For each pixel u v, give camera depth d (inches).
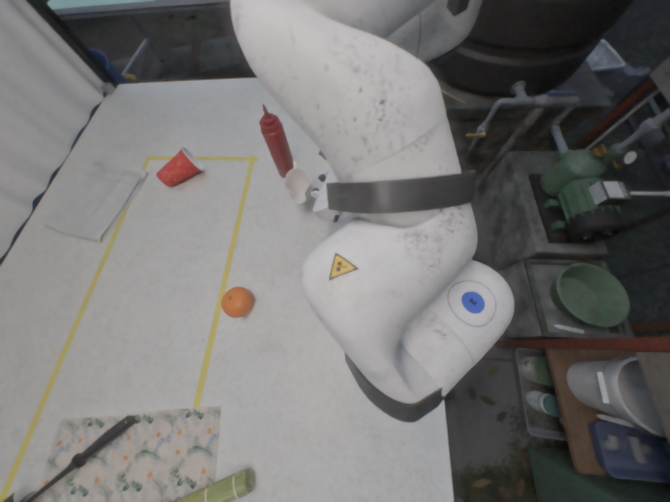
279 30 4.69
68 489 17.11
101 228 25.19
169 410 18.60
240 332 20.54
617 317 37.54
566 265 44.43
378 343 5.92
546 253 42.95
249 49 5.36
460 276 8.85
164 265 23.57
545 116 47.74
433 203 5.71
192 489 16.60
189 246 24.19
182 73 95.60
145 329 21.26
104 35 112.87
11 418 19.26
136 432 18.19
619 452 31.94
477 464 42.81
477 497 41.11
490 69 43.15
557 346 34.84
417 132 5.06
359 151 5.36
